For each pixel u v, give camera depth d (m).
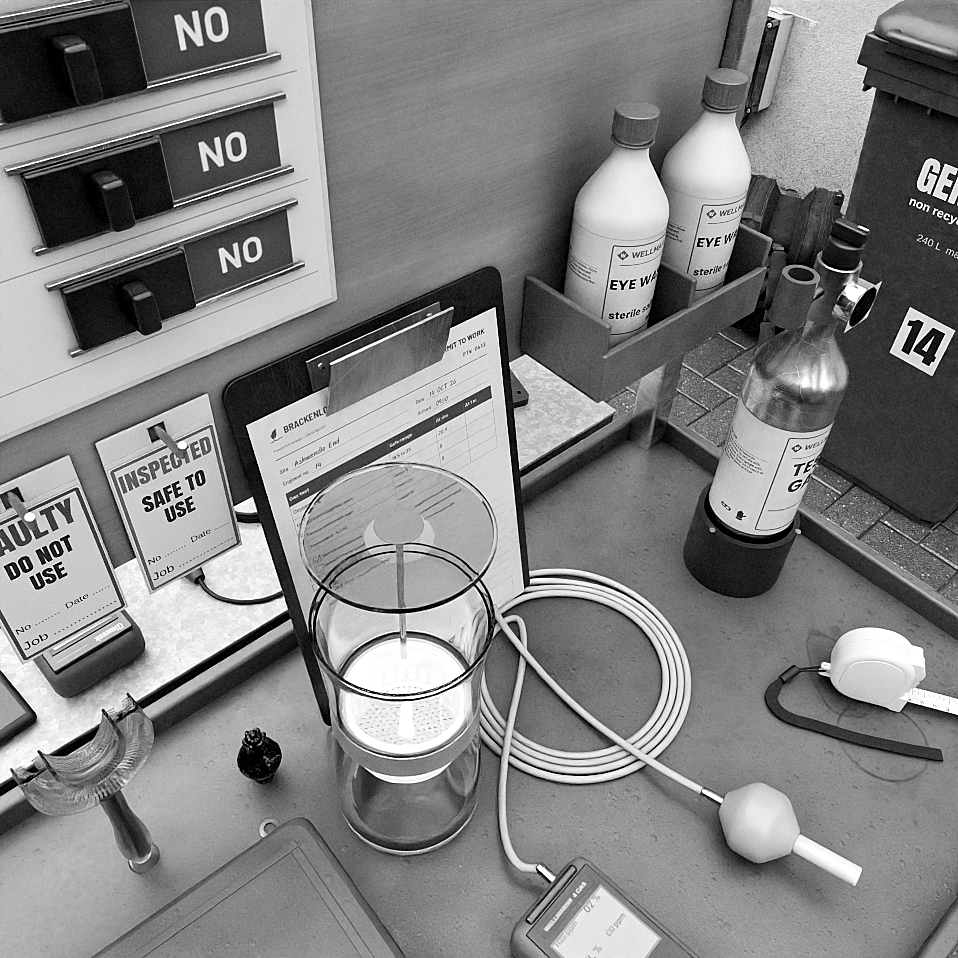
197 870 0.644
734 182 0.668
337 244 0.542
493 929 0.623
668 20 0.631
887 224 1.776
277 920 0.551
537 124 0.600
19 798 0.652
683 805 0.692
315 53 0.456
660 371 0.905
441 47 0.513
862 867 0.663
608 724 0.739
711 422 2.339
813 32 2.943
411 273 0.599
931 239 1.721
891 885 0.654
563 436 1.078
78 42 0.359
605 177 0.618
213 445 0.560
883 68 1.605
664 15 0.625
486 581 0.785
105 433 0.506
